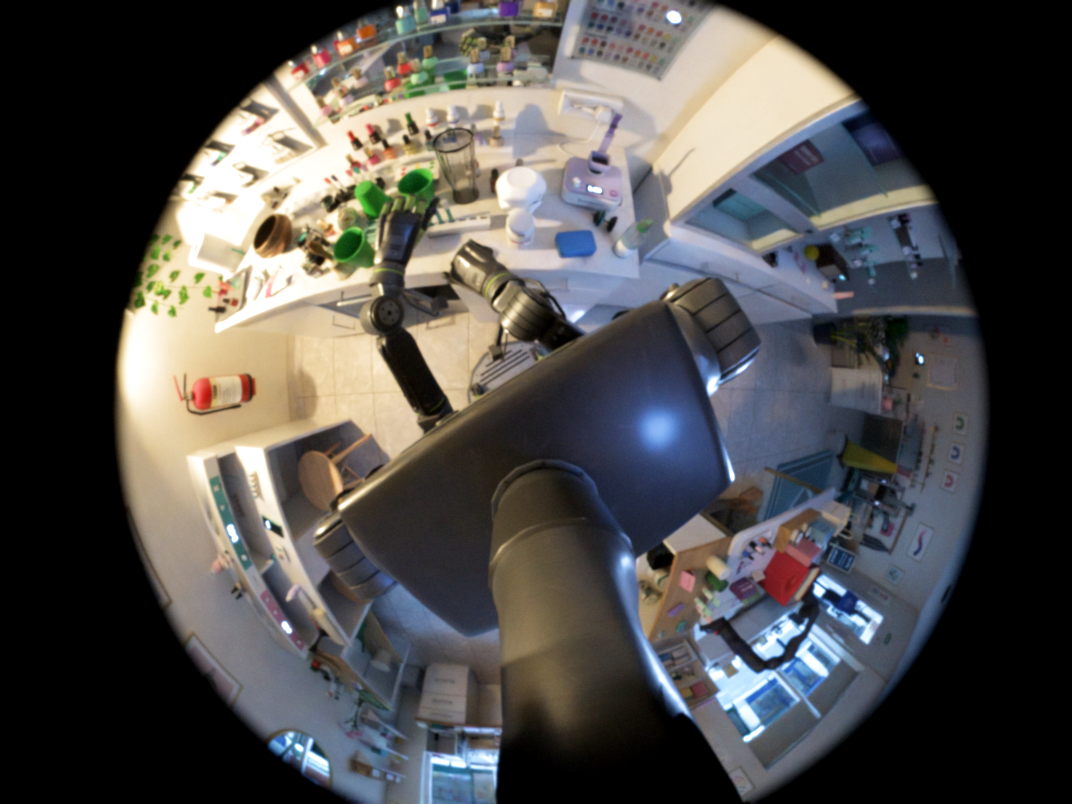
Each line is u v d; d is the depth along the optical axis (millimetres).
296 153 211
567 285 720
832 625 1371
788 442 1887
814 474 2086
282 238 346
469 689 1500
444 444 142
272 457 936
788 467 1937
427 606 157
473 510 150
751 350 187
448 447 142
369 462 1369
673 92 251
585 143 491
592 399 151
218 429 542
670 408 159
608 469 159
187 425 325
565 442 152
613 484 161
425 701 1182
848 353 1619
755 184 307
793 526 955
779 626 1823
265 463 598
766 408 1764
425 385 438
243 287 365
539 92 308
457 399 1403
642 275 890
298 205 370
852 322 1671
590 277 647
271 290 404
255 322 511
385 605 1529
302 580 680
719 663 1682
